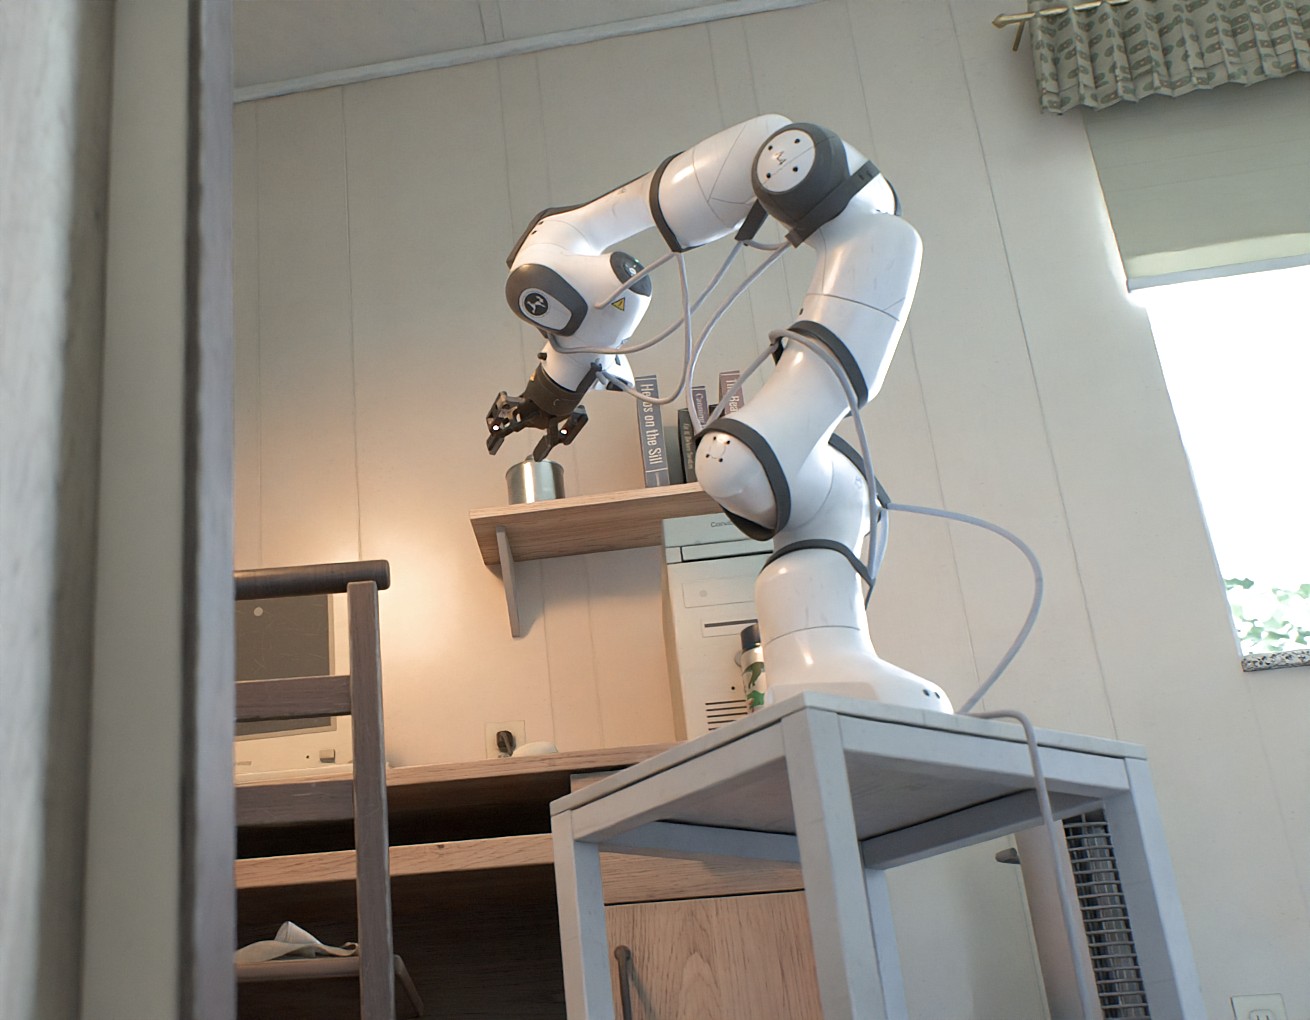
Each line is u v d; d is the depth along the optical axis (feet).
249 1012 5.832
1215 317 14.297
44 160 2.697
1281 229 8.573
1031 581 8.199
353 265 9.817
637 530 8.494
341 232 9.930
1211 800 7.620
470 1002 7.847
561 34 10.079
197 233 2.963
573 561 8.771
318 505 9.236
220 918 2.582
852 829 4.084
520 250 6.408
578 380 6.502
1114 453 8.362
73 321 2.756
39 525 2.491
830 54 9.670
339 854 6.487
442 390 9.352
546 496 8.429
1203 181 8.774
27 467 2.467
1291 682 7.746
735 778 4.418
